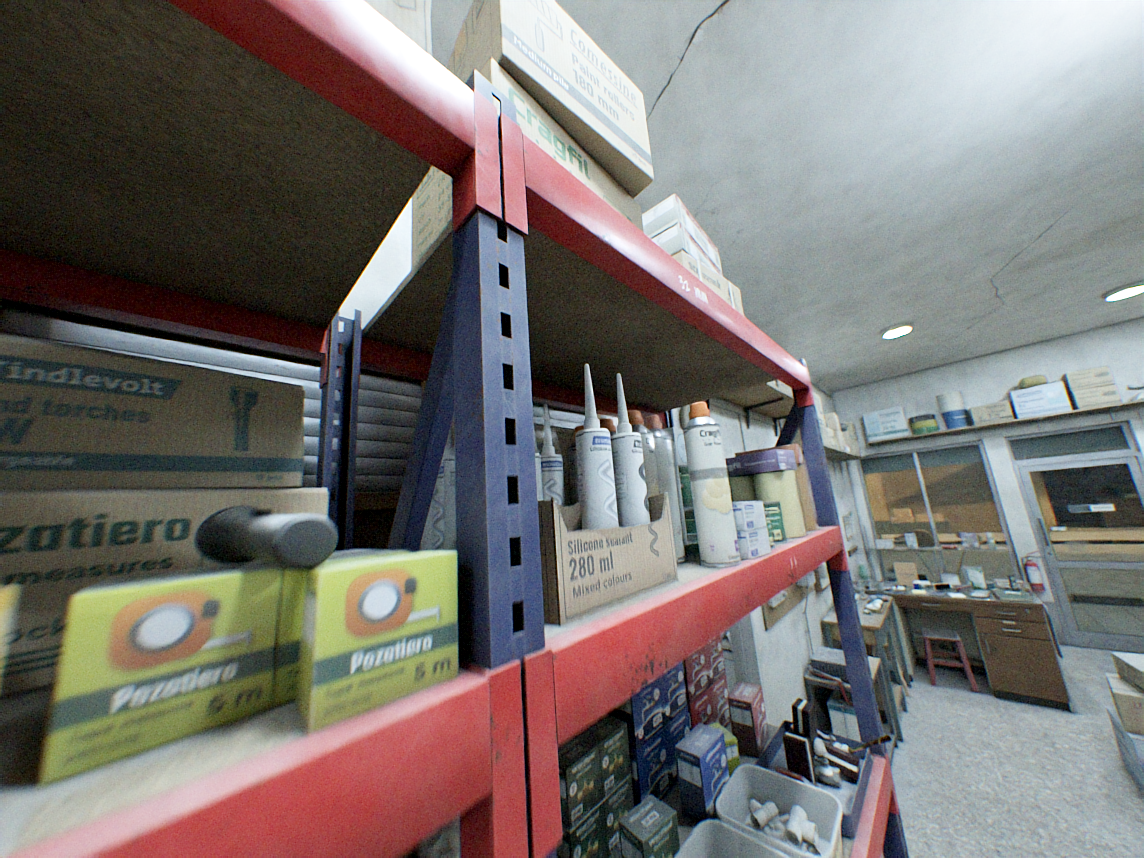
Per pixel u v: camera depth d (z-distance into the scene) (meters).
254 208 0.447
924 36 1.338
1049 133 1.764
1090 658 3.901
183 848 0.153
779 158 1.773
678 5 1.197
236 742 0.205
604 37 1.262
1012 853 1.962
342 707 0.218
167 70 0.311
